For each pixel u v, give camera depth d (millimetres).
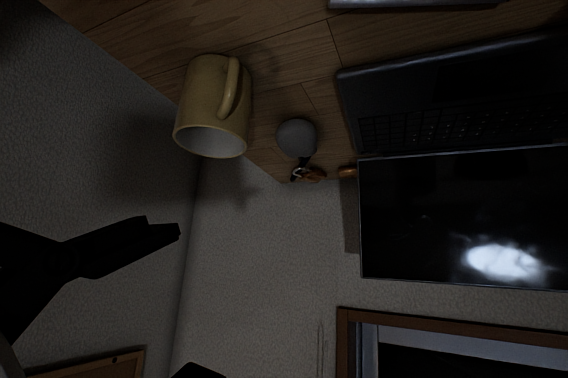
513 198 415
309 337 607
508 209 418
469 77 296
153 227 135
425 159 457
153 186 716
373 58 299
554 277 399
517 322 473
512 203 416
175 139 316
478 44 265
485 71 286
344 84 321
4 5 466
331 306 605
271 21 265
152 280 698
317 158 557
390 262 477
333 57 302
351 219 636
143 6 259
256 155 565
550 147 400
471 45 267
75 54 562
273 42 289
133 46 308
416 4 229
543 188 403
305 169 573
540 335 450
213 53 309
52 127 519
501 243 421
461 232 439
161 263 726
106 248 111
